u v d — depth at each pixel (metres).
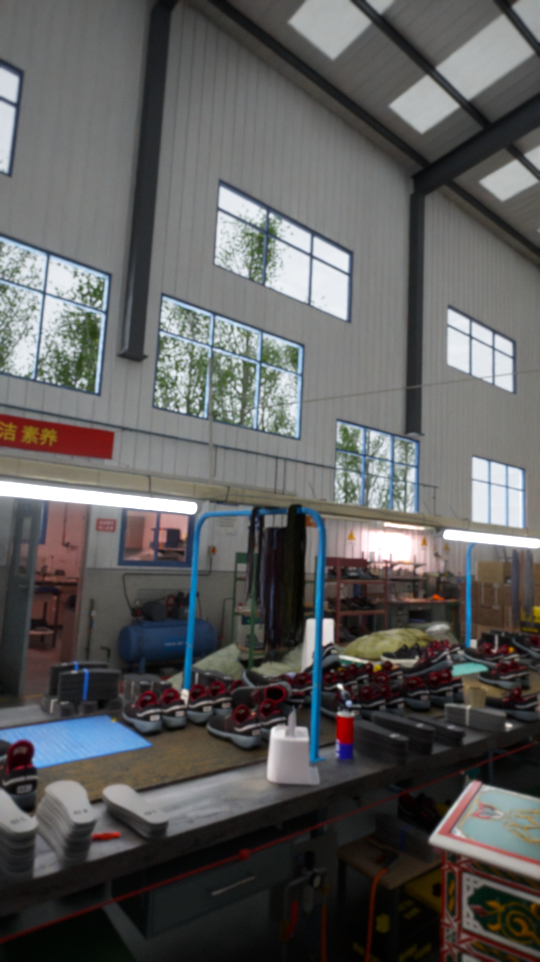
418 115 10.276
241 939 2.183
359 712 2.484
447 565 11.464
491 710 2.612
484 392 12.852
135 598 7.095
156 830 1.443
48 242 6.722
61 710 2.424
